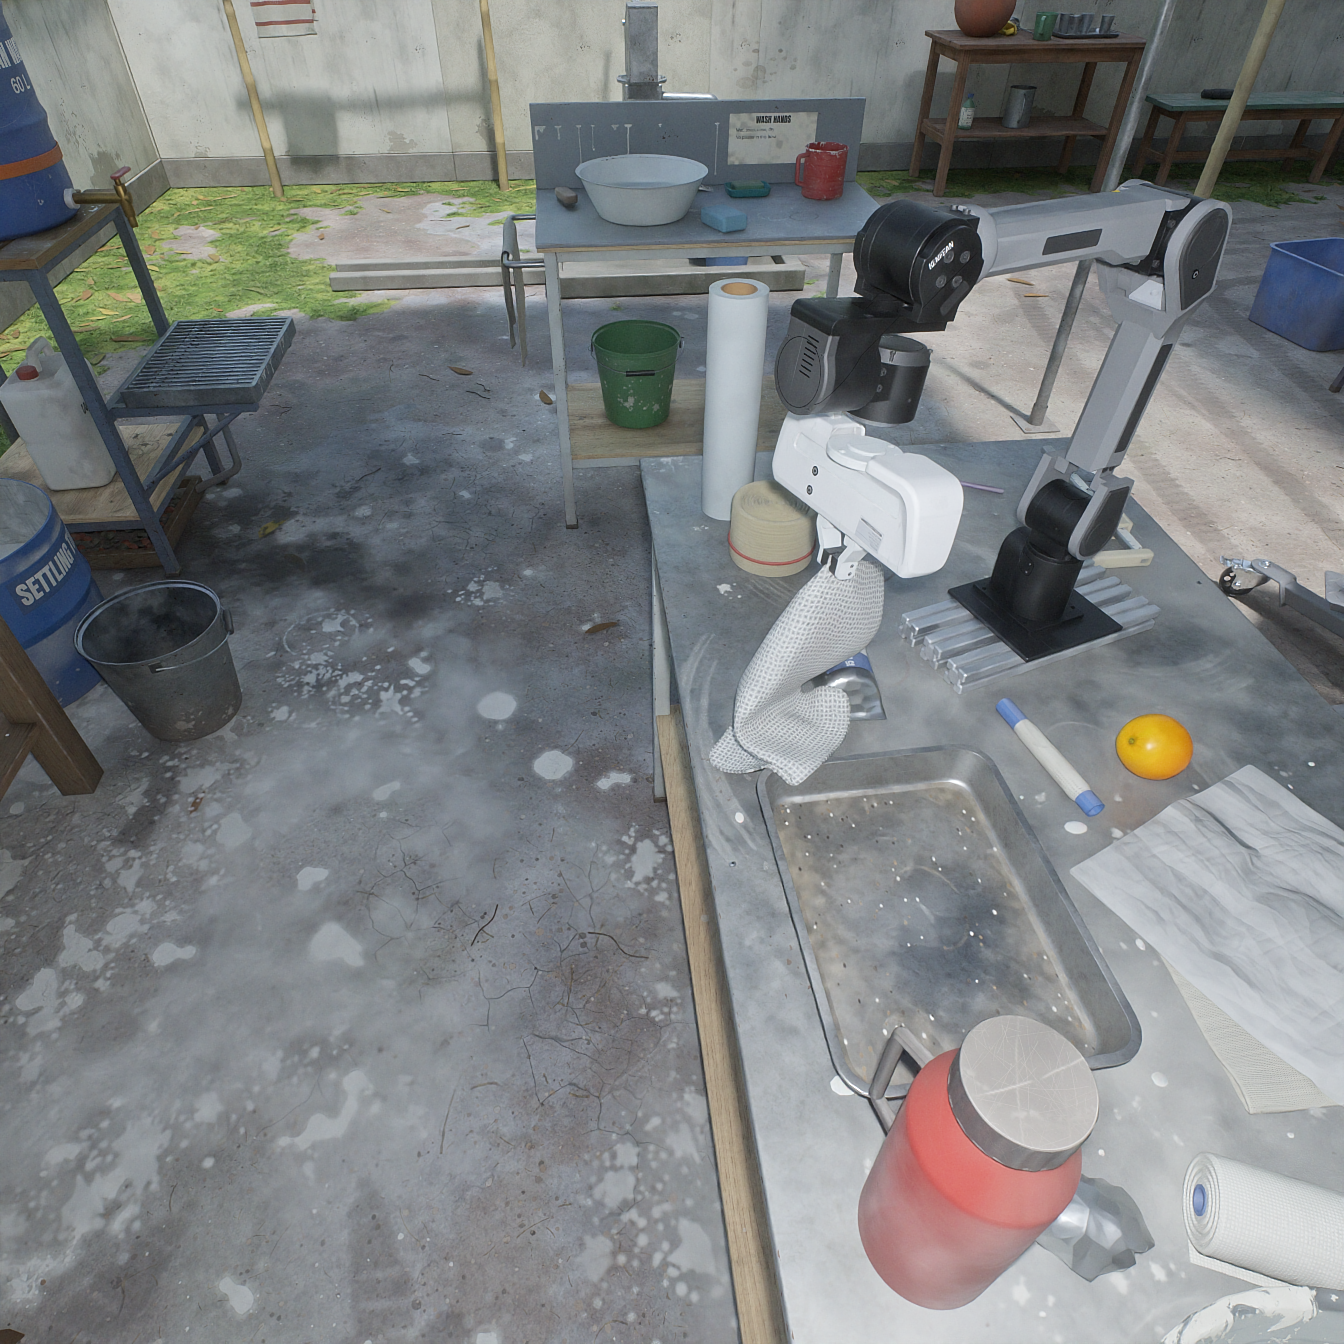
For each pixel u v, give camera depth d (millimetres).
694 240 2073
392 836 1771
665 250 2105
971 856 796
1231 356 3544
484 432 3047
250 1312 1185
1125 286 781
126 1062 1428
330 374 3394
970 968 714
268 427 3070
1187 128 5742
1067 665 991
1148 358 793
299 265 4327
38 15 4123
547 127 2299
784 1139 619
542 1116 1373
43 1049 1449
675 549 1159
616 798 1844
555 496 2736
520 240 4636
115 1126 1360
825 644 825
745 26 5117
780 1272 561
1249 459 2921
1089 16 4942
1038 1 5188
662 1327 1174
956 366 3463
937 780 857
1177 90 5585
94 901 1658
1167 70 5503
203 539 2555
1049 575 942
